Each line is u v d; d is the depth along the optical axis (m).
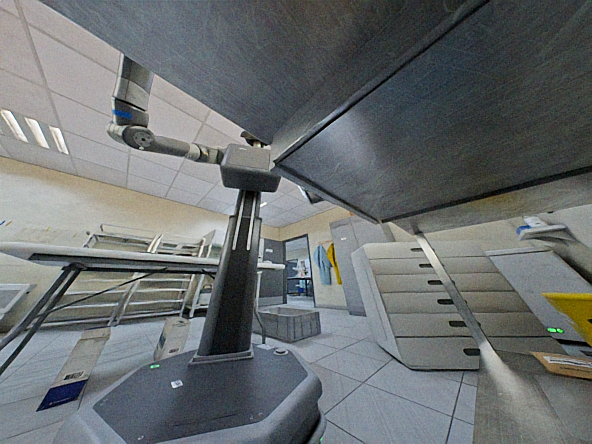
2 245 0.622
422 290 1.016
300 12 0.176
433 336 0.893
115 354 1.085
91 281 2.241
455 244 1.182
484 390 0.400
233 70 0.223
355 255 1.408
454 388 0.672
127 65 0.403
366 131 0.226
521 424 0.303
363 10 0.176
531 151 0.266
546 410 0.335
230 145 0.802
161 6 0.171
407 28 0.153
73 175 2.639
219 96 0.253
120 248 2.589
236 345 0.501
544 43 0.146
